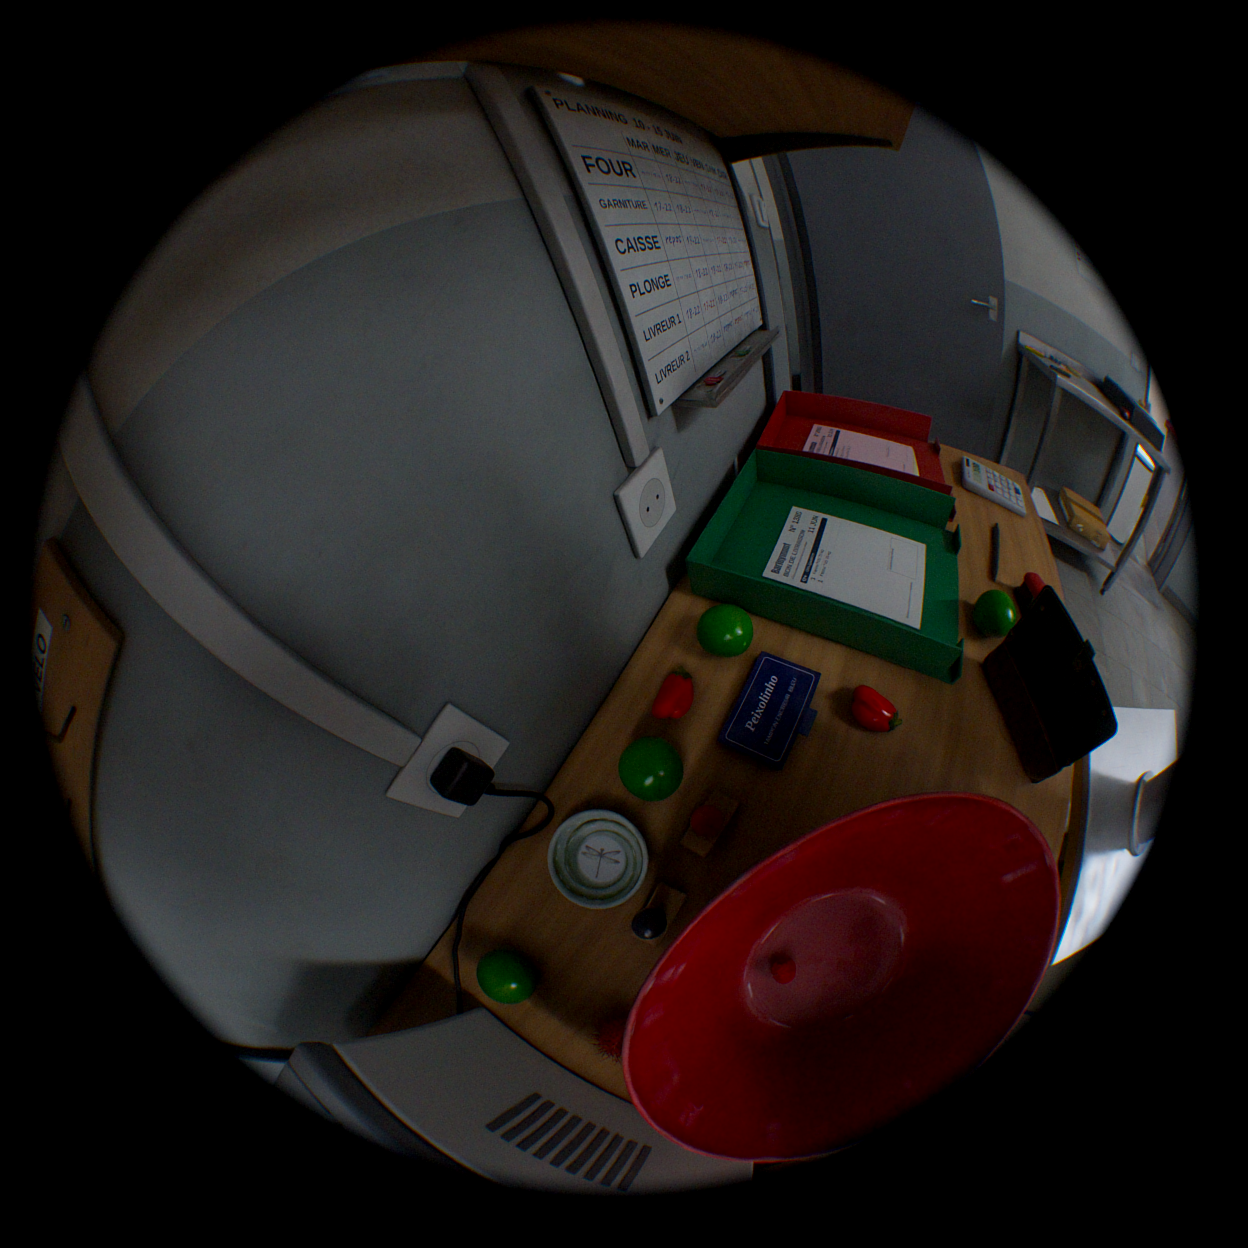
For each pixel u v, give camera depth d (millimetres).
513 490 226
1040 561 275
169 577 64
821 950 172
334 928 151
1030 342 465
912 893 161
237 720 106
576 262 175
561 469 255
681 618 432
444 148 68
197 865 64
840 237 715
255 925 88
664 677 392
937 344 815
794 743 304
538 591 273
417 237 102
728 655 354
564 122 90
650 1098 61
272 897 110
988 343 615
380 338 121
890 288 771
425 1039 107
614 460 301
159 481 54
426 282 123
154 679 63
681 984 144
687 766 325
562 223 150
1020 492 337
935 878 146
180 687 77
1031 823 78
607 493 307
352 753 170
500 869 302
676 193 211
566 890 260
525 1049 148
